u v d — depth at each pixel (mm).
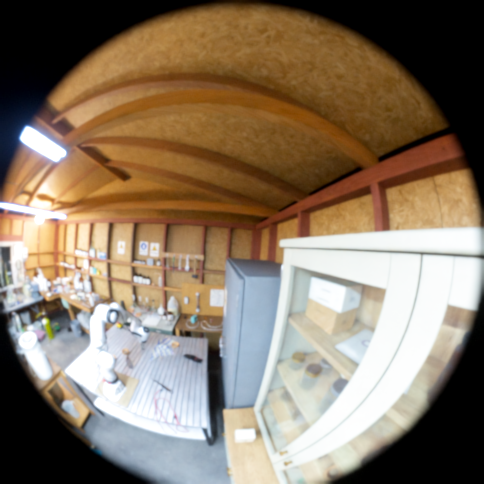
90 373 388
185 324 1681
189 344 1331
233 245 2196
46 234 1073
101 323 524
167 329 1498
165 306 1978
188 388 725
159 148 792
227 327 910
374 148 311
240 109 254
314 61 110
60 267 1530
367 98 135
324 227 783
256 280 554
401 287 104
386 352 94
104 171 1420
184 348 1242
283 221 1342
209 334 2175
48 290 820
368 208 448
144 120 548
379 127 206
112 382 405
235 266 873
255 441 277
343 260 237
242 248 2218
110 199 1816
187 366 986
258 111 257
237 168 889
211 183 1456
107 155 1076
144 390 559
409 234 90
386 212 334
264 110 252
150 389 596
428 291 56
